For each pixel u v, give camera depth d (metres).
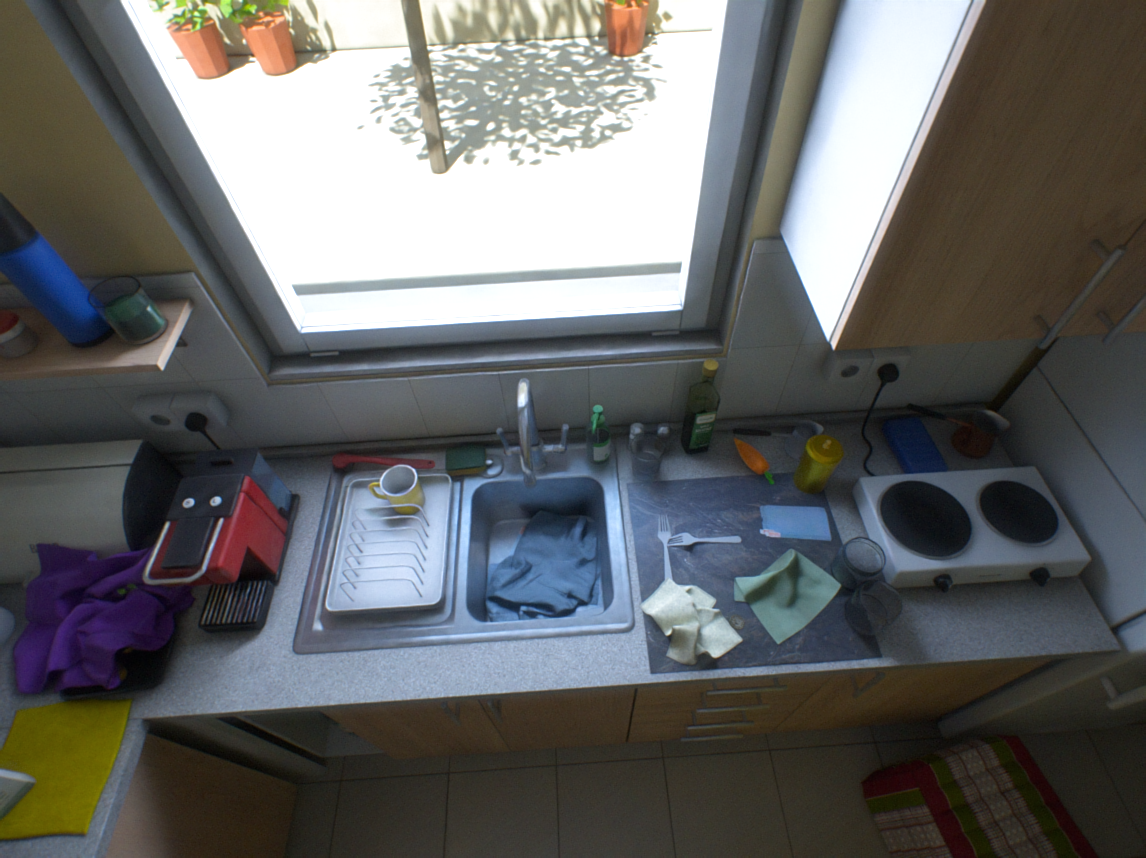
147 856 1.182
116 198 0.982
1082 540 1.303
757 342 1.321
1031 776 1.569
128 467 1.294
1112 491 1.223
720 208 1.108
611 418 1.504
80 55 0.853
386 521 1.401
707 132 0.997
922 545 1.247
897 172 0.708
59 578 1.267
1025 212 0.735
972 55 0.588
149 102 0.907
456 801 1.838
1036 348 1.404
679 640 1.193
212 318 1.178
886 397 1.502
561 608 1.417
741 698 1.485
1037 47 0.586
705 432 1.422
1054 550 1.244
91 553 1.273
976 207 0.726
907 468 1.425
